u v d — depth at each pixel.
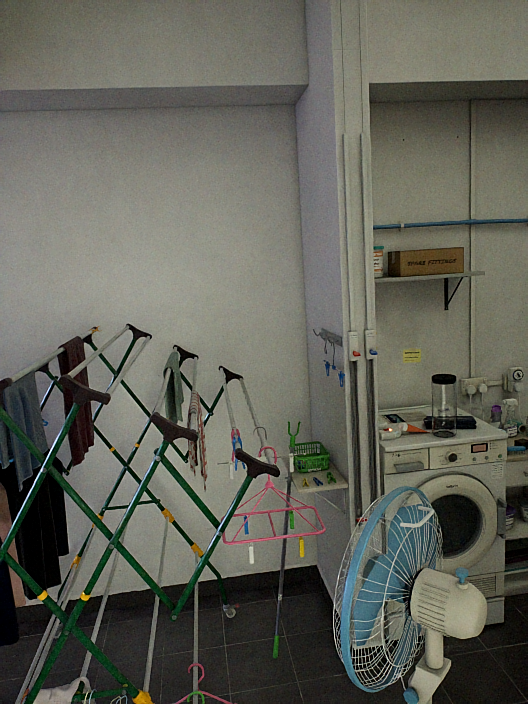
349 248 2.089
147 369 2.768
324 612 2.801
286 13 2.311
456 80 2.462
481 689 2.250
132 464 2.836
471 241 2.897
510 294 2.996
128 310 2.708
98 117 2.547
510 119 2.839
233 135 2.649
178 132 2.610
